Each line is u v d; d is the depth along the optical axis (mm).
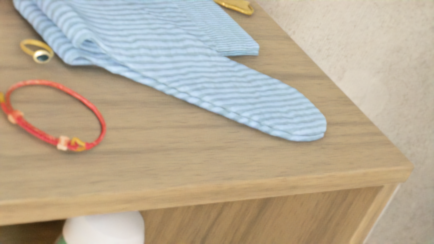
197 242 956
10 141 633
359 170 773
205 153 708
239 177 702
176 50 774
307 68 863
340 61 1165
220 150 718
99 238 843
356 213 832
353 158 782
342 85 1193
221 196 697
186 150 702
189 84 752
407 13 1179
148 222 1001
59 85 694
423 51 1241
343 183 770
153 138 697
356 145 799
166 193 663
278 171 727
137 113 712
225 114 752
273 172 724
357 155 788
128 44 748
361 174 776
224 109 753
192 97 749
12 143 633
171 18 817
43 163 630
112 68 734
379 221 1425
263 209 899
